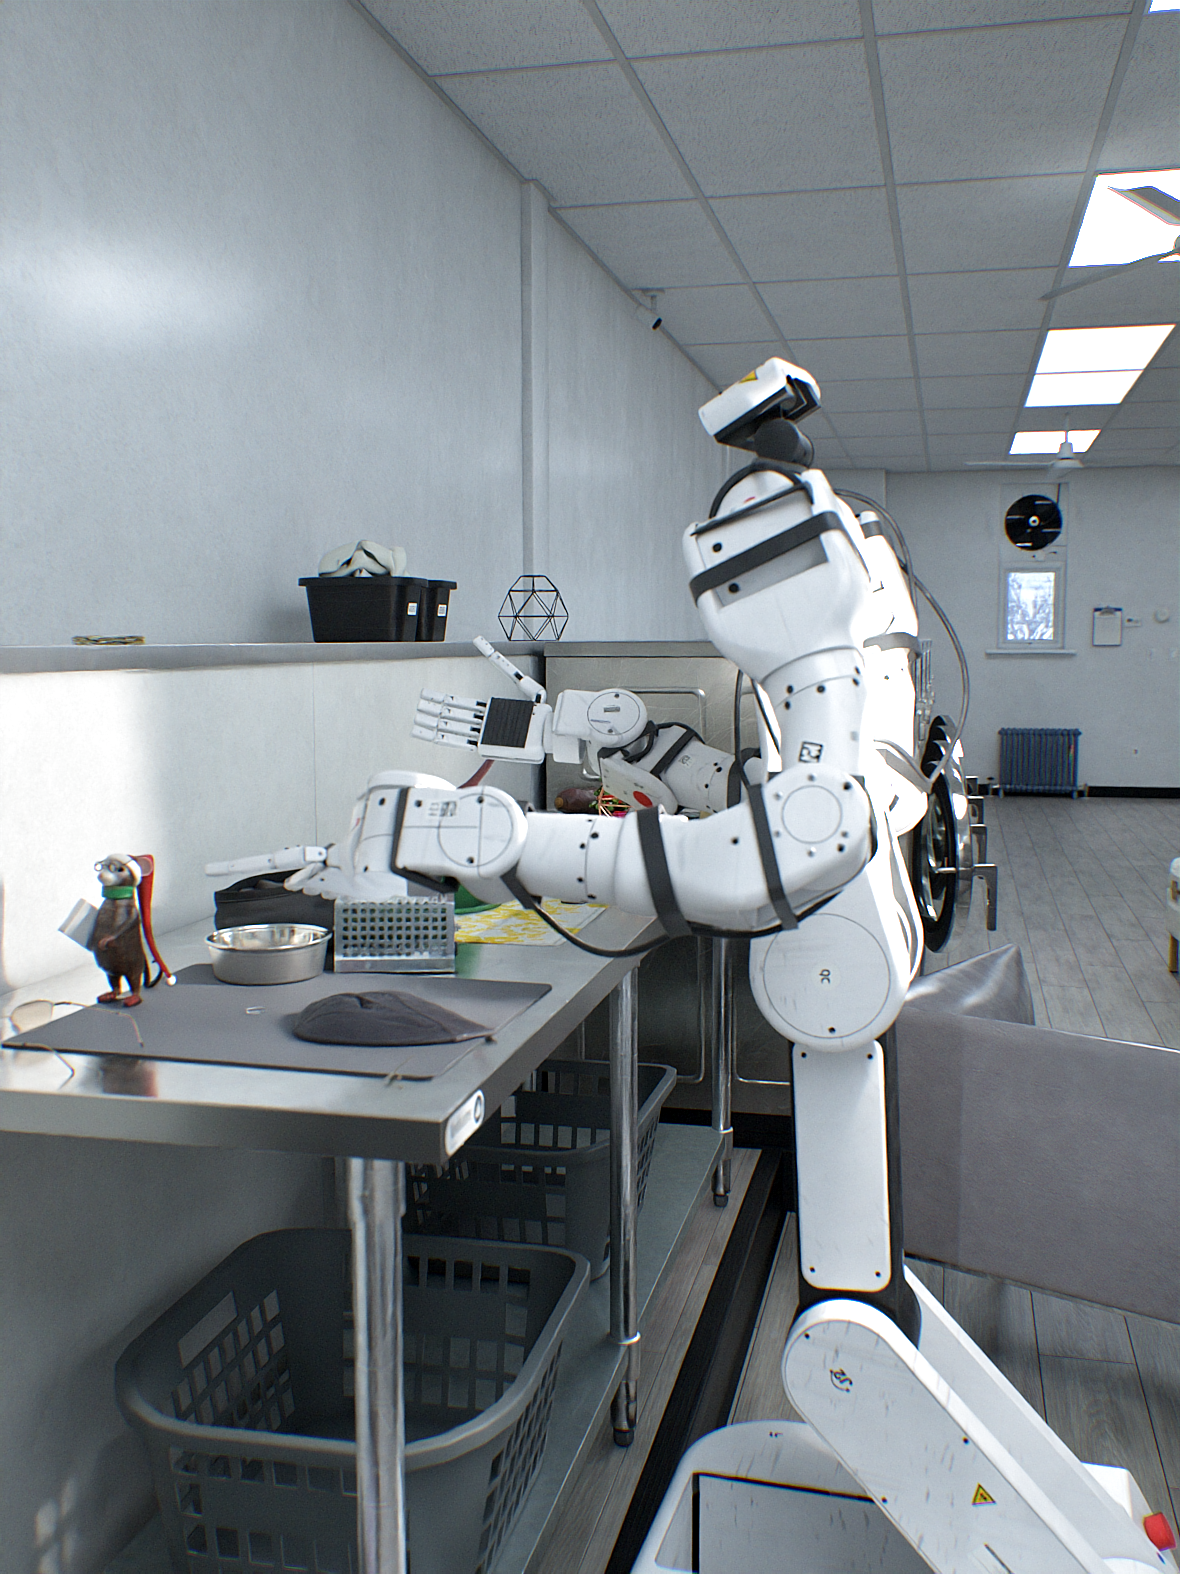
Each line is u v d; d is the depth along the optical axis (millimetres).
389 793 1335
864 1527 1775
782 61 3761
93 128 2411
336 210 3356
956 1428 1532
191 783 2042
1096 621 12908
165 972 1632
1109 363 7898
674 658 3606
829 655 1284
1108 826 11062
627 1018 2237
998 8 3446
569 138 4336
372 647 2648
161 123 2615
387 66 3636
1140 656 12880
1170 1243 2377
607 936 1941
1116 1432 2634
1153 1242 2394
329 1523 1577
